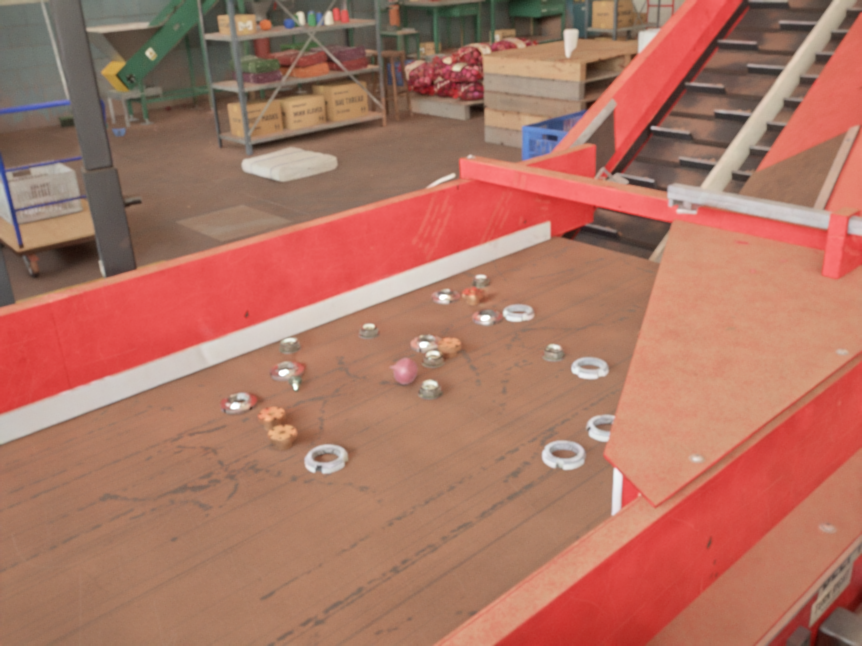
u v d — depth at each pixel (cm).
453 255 188.6
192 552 106.2
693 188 136.8
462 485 116.8
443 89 857.3
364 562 103.1
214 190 620.1
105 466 125.1
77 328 135.6
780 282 122.0
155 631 94.0
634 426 88.0
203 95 999.7
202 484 119.8
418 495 115.1
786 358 100.4
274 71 722.9
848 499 109.2
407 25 1146.3
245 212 563.6
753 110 295.9
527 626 71.3
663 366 99.9
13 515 115.0
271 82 723.4
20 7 844.4
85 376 138.6
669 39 309.3
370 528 109.0
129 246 149.4
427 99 857.8
